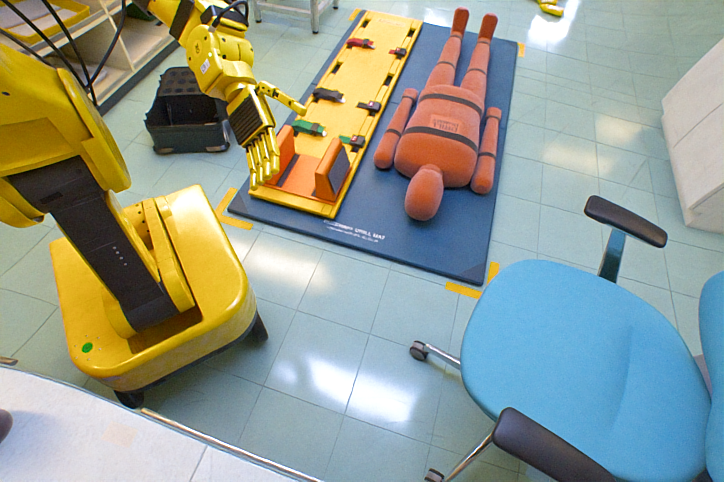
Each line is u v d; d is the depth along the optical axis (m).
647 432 0.792
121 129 2.065
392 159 1.873
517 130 2.191
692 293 1.634
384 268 1.641
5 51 0.589
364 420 1.303
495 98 2.302
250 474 0.502
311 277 1.604
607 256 1.032
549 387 0.863
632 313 0.954
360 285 1.591
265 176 0.653
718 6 3.091
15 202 0.679
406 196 1.656
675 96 2.138
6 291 1.507
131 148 1.984
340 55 2.413
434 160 1.755
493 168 1.849
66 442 0.513
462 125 1.838
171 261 1.050
